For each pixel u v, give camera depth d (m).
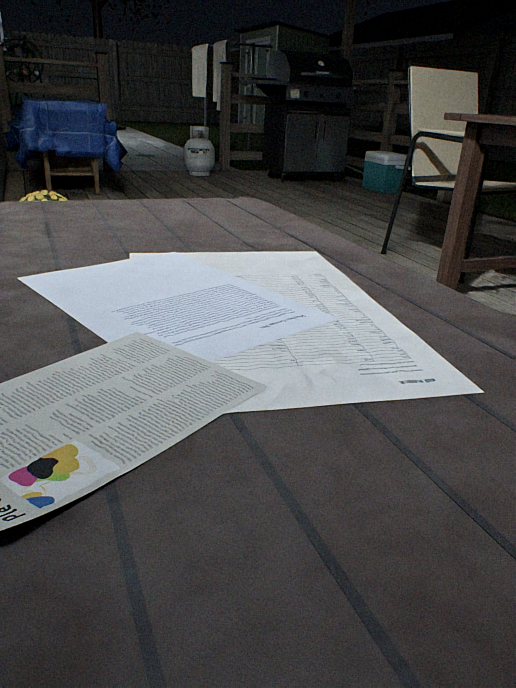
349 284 0.647
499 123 1.864
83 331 0.487
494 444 0.356
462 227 2.199
